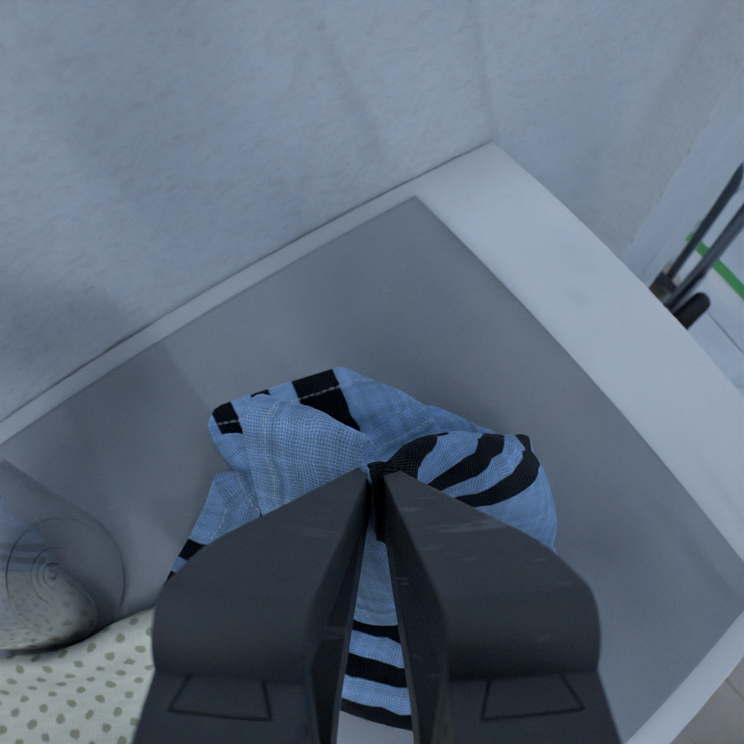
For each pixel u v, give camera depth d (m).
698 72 0.419
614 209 0.596
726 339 1.249
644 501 0.238
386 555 0.139
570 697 0.063
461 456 0.156
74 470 0.225
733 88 0.411
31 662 0.172
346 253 0.279
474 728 0.060
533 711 0.062
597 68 0.335
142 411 0.239
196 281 0.264
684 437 0.257
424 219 0.292
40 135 0.152
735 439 0.258
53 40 0.132
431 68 0.245
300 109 0.218
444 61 0.246
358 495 0.116
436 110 0.274
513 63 0.278
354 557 0.120
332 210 0.290
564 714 0.061
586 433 0.250
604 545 0.229
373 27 0.204
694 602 0.219
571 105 0.355
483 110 0.299
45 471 0.224
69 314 0.222
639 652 0.210
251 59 0.183
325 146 0.246
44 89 0.141
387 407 0.243
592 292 0.287
